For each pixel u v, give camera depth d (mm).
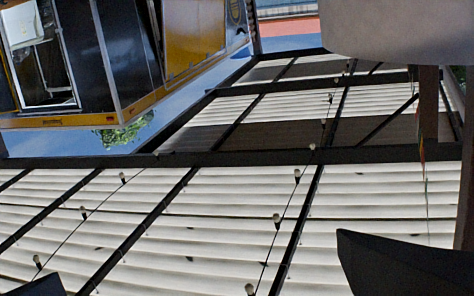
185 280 2482
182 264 2653
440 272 68
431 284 69
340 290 2128
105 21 3638
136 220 3327
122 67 3897
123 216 3399
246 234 2818
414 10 129
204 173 3923
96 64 3725
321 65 6983
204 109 5826
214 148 4262
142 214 3341
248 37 7235
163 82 4597
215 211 3220
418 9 128
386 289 89
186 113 5173
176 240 2891
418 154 3073
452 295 63
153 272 2592
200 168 3960
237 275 2465
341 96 5221
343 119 4475
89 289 2462
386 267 87
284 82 5577
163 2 4260
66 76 5856
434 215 2583
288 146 4094
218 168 3902
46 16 5231
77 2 3520
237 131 4790
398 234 2447
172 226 3081
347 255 111
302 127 4498
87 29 3602
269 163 3564
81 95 3940
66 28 3677
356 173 3274
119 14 3830
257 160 3593
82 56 3744
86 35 3632
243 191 3445
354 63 6436
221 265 2555
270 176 3544
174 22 4602
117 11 3799
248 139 4440
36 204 3988
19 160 4759
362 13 144
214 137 4741
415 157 3091
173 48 4686
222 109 5697
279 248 2584
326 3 165
